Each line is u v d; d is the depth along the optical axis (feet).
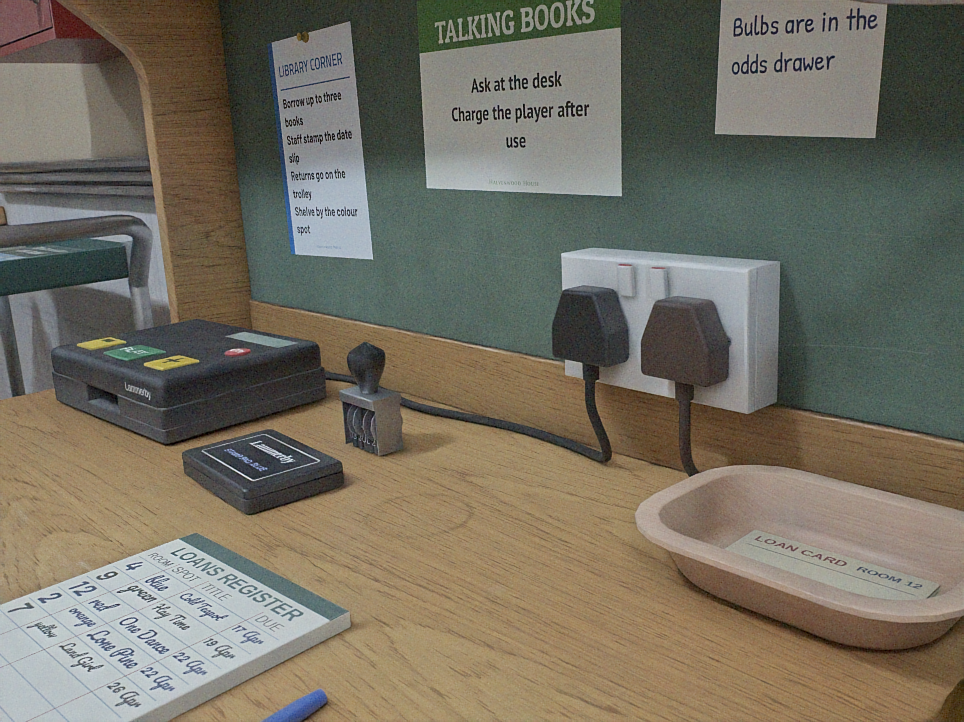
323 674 1.339
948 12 1.462
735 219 1.827
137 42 3.016
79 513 1.988
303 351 2.671
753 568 1.346
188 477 2.172
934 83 1.499
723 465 1.951
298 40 2.801
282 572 1.666
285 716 1.207
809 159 1.686
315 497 2.009
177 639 1.399
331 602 1.488
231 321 3.385
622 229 2.046
